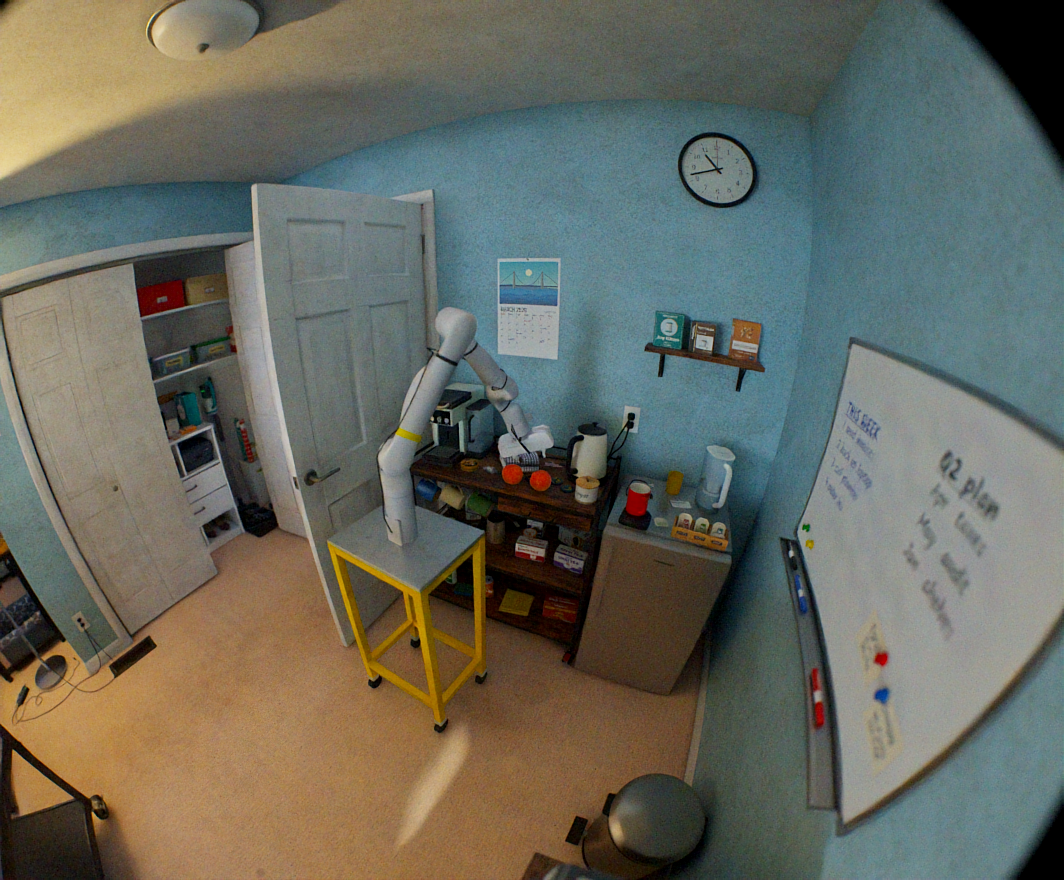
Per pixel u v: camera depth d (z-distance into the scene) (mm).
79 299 1204
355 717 1537
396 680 1510
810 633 656
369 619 2008
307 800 1167
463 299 1769
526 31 663
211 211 1652
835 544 686
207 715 1436
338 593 1752
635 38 622
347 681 1708
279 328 1192
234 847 927
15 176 530
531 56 804
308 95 944
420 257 1735
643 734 1411
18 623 1485
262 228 1007
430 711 1582
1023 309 137
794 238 993
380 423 1789
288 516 2690
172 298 1974
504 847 1043
